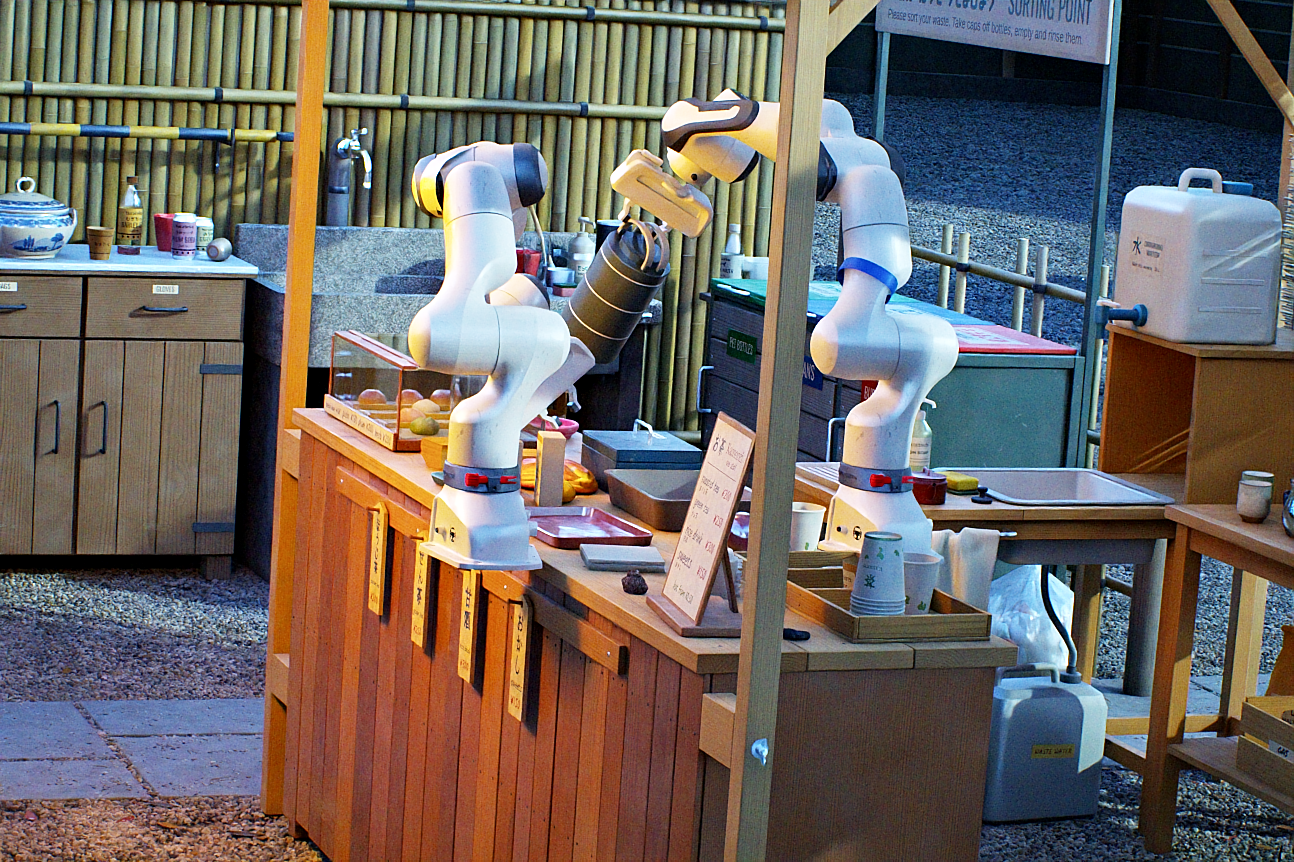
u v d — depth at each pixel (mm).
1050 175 26334
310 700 6613
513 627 5506
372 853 6226
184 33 9429
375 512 6133
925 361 5537
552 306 9310
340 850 6420
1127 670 8554
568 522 5628
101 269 8899
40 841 6618
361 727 6291
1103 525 7041
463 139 9783
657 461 5939
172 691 7911
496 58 9775
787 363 4546
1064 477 7420
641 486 5897
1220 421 7109
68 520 8997
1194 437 7092
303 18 6695
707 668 4744
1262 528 6775
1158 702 7166
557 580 5262
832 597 5050
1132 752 7287
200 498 9121
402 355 6334
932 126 31758
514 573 5503
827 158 5607
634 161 6105
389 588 6132
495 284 5337
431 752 5903
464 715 5735
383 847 6163
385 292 9591
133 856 6543
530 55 9817
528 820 5434
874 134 9598
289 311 6764
